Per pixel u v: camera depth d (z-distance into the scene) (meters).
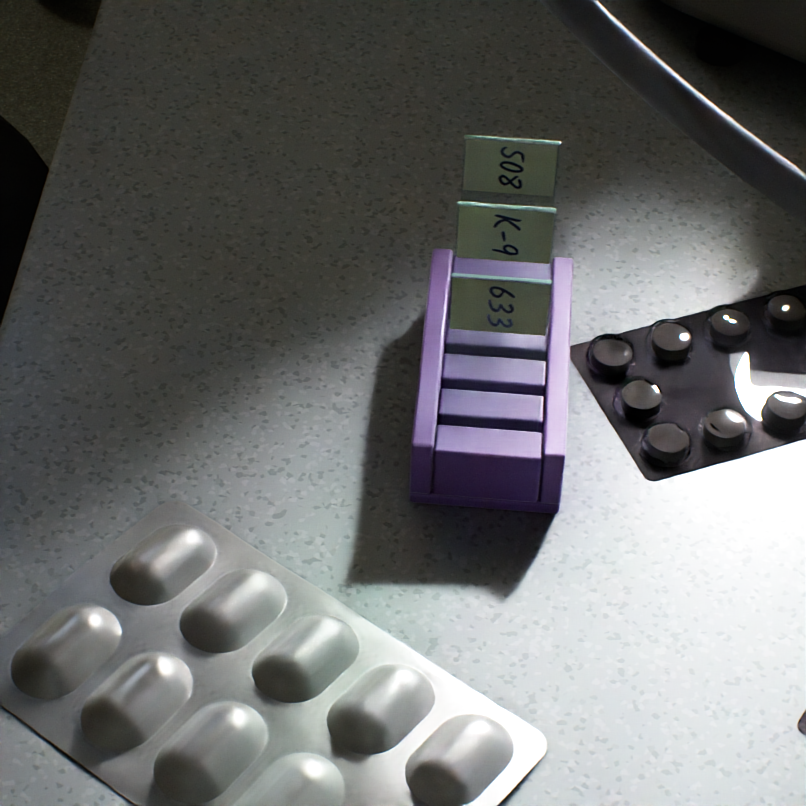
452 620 0.563
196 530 0.576
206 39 0.738
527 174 0.585
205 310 0.643
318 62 0.731
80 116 0.707
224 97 0.716
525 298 0.542
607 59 0.327
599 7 0.328
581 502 0.593
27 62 1.977
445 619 0.563
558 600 0.568
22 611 0.562
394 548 0.580
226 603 0.553
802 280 0.659
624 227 0.675
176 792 0.521
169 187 0.683
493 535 0.584
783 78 0.731
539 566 0.576
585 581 0.573
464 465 0.578
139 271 0.655
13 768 0.527
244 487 0.594
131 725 0.530
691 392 0.623
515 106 0.716
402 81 0.724
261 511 0.588
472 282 0.539
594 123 0.711
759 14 0.719
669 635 0.561
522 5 0.757
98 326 0.638
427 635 0.559
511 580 0.573
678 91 0.324
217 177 0.687
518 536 0.584
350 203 0.680
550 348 0.601
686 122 0.324
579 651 0.557
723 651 0.558
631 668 0.553
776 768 0.533
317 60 0.732
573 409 0.618
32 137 1.901
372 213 0.676
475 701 0.544
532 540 0.583
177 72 0.725
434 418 0.581
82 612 0.550
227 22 0.746
